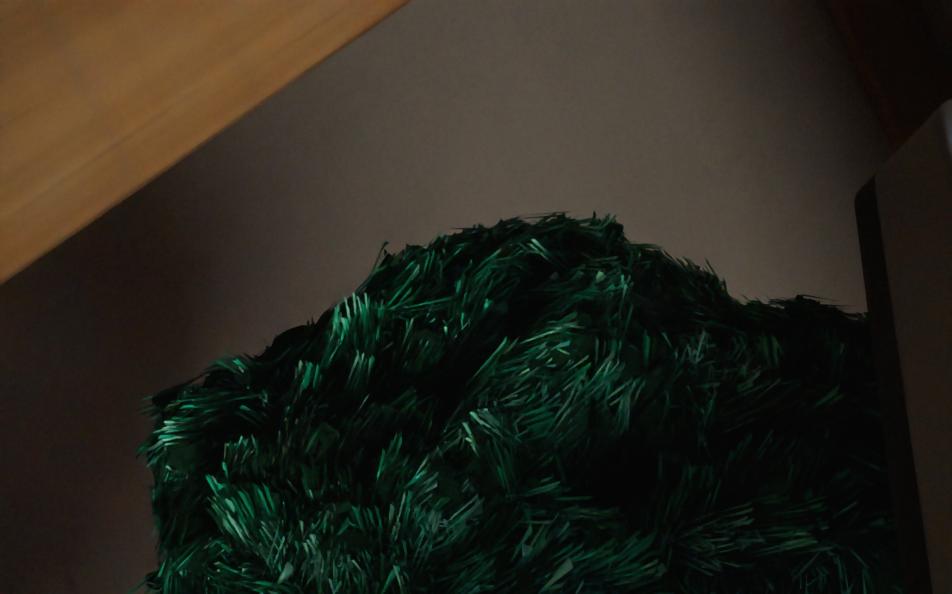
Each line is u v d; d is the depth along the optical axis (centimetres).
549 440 12.9
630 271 13.9
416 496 12.9
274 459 13.6
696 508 12.7
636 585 12.7
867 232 12.7
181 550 14.0
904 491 11.0
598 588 12.7
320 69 88.4
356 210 88.2
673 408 12.9
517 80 96.9
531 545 12.7
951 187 12.1
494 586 12.7
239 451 13.8
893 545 12.6
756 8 111.3
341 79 89.1
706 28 107.9
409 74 92.1
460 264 14.1
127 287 79.2
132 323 79.1
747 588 12.6
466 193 93.1
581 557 12.6
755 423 12.8
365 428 13.3
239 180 84.1
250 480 13.7
